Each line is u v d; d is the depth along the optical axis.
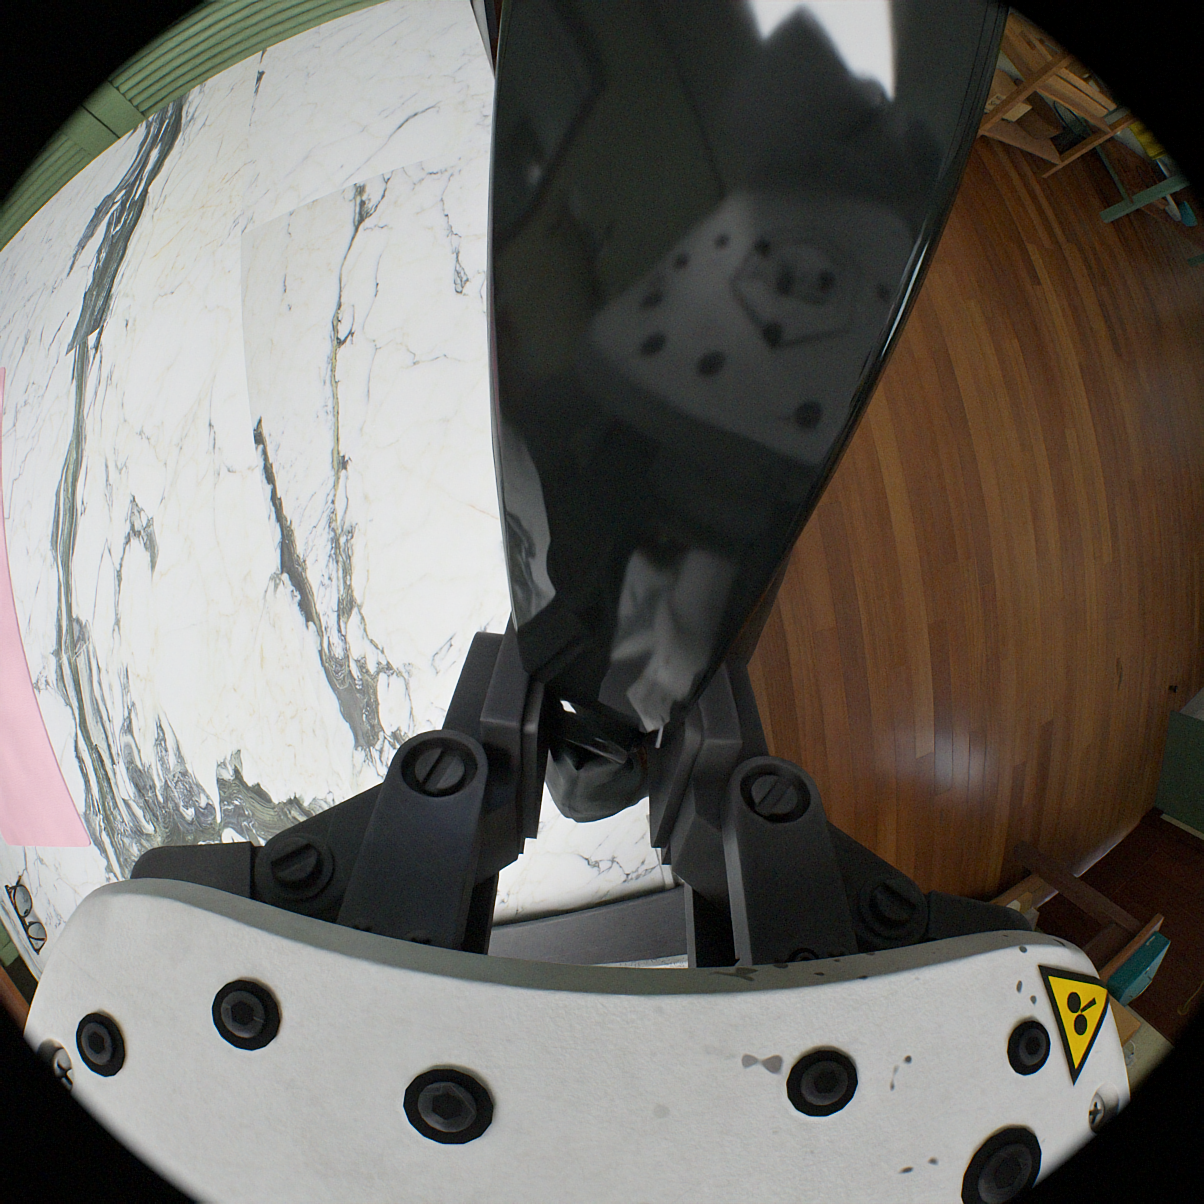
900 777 1.382
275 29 0.365
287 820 0.370
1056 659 1.394
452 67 0.302
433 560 0.357
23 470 0.309
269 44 0.393
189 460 0.332
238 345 0.325
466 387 0.345
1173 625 1.460
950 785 1.404
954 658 1.353
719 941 0.064
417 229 0.326
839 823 1.382
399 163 0.316
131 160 0.271
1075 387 1.294
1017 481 1.310
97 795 0.354
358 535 0.351
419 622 0.361
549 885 0.390
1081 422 1.310
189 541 0.340
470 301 0.337
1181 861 1.166
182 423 0.328
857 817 1.385
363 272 0.327
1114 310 1.275
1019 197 1.197
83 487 0.322
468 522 0.356
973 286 1.231
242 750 0.361
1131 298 1.275
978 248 1.216
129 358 0.313
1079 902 1.069
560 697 0.076
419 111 0.308
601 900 0.395
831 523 1.280
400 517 0.352
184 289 0.311
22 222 0.366
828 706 1.335
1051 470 1.317
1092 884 1.452
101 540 0.330
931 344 1.245
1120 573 1.390
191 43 0.285
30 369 0.294
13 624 0.322
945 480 1.291
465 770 0.063
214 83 0.268
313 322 0.329
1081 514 1.345
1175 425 1.358
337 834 0.055
